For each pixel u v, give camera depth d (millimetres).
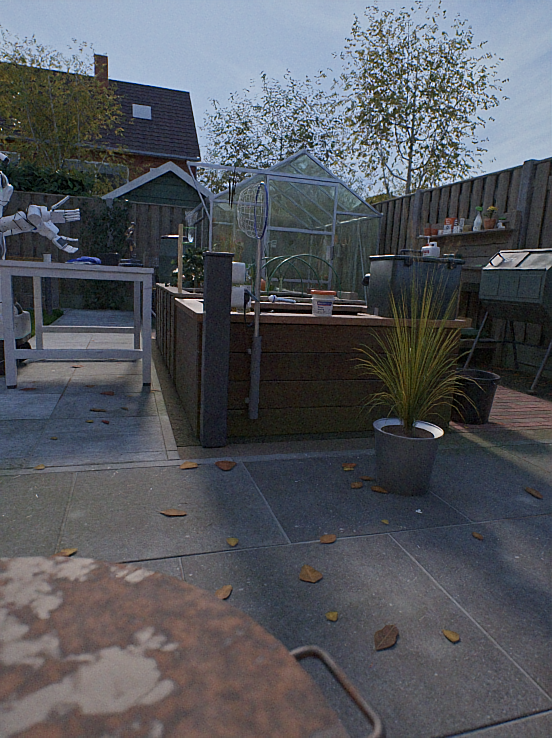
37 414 2339
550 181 4114
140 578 525
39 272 2713
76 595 486
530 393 3386
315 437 2228
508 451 2178
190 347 2305
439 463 1985
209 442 2017
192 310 2143
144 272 2879
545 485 1820
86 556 1218
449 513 1555
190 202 10322
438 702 847
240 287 1939
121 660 404
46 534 1307
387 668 916
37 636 425
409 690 869
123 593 495
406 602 1108
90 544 1272
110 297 8367
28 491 1546
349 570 1219
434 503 1620
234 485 1674
